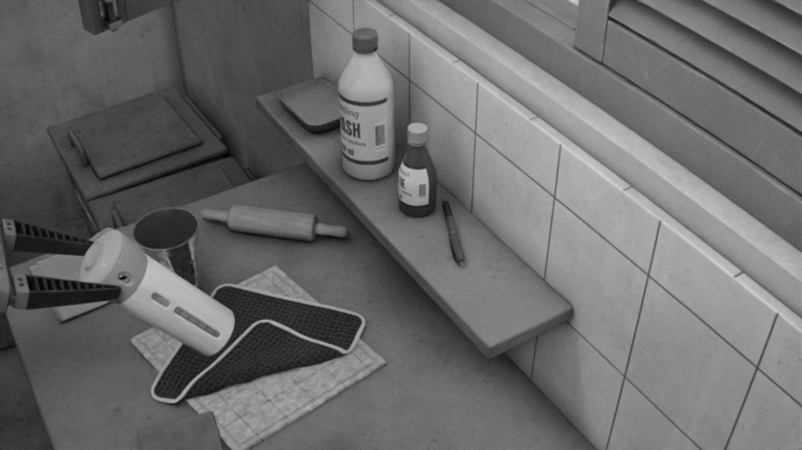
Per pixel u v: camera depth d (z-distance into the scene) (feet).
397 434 3.587
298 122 4.315
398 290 4.260
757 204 2.533
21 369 7.087
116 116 6.875
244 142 6.517
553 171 3.145
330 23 4.372
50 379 3.796
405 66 3.844
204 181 6.178
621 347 3.128
